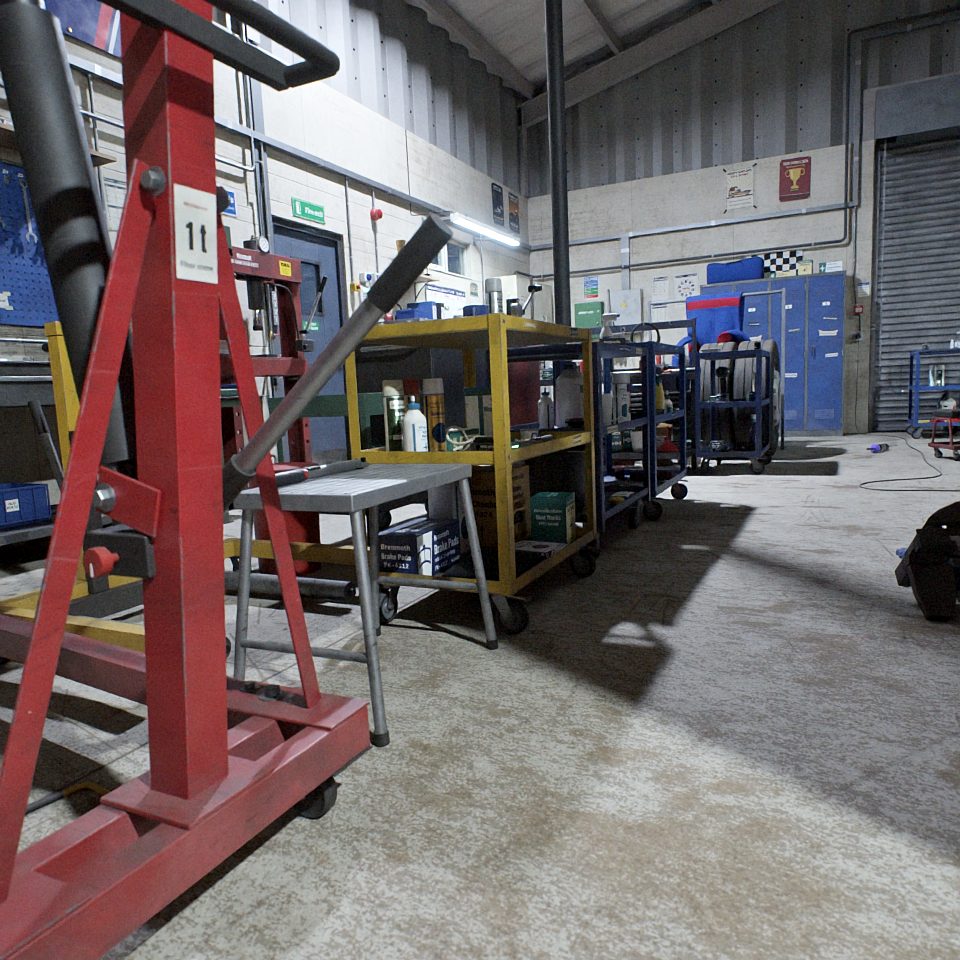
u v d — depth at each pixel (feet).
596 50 29.826
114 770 4.610
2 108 12.091
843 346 26.431
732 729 4.774
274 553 3.506
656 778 4.226
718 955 2.906
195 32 2.642
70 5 13.081
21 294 12.335
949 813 3.764
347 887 3.410
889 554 9.153
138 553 2.921
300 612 3.736
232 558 9.270
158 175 2.596
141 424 2.861
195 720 3.027
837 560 8.976
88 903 2.485
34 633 2.461
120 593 7.578
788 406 27.498
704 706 5.129
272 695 4.048
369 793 4.207
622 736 4.748
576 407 11.181
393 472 5.843
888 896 3.189
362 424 9.687
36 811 4.179
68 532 2.525
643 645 6.376
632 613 7.277
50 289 12.786
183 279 2.731
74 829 2.914
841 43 26.734
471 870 3.490
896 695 5.163
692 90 28.928
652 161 29.965
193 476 2.877
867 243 26.929
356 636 6.966
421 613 7.599
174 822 2.897
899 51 26.056
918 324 26.814
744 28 27.891
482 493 8.546
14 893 2.513
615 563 9.339
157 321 2.748
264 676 6.064
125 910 2.609
